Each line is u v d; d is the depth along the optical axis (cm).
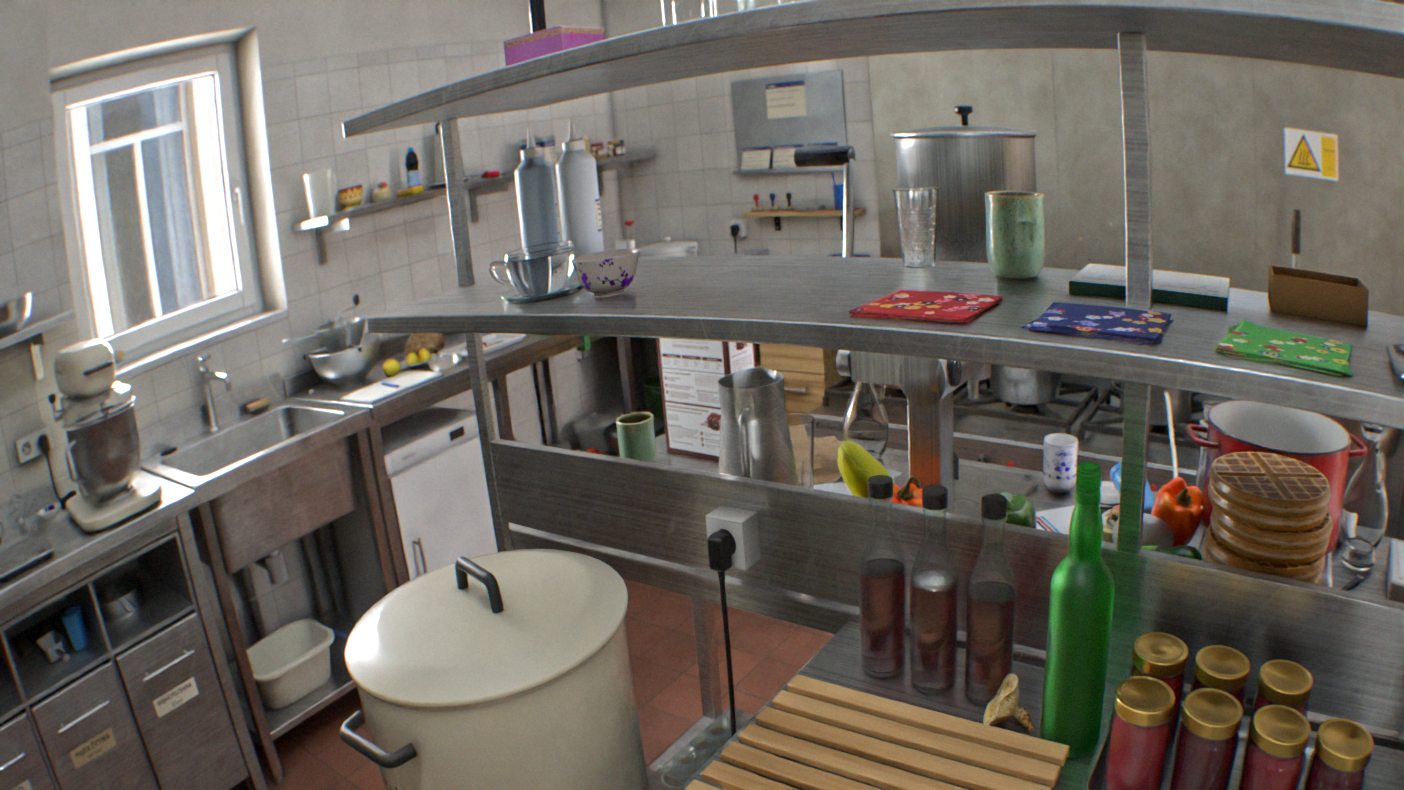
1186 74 269.2
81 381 189.1
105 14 214.1
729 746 102.9
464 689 99.2
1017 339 81.7
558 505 160.4
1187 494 131.6
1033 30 86.5
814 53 114.4
